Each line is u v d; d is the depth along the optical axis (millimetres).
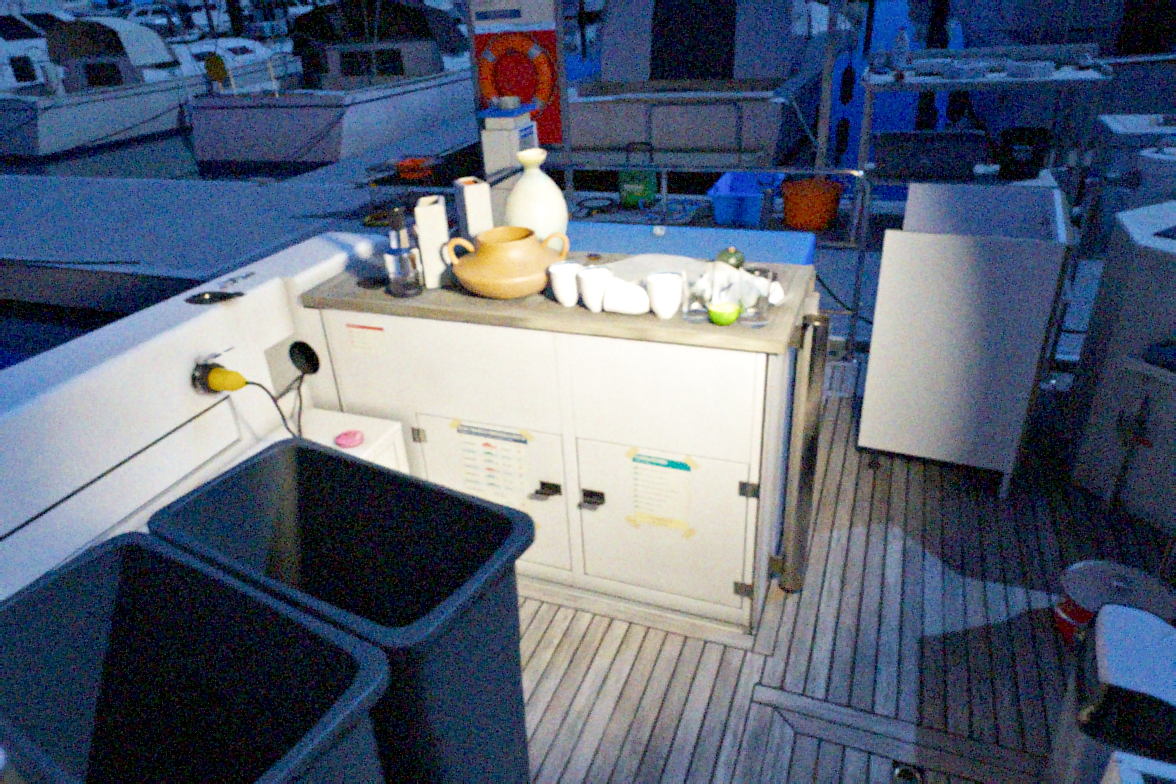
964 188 2622
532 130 4162
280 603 932
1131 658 1273
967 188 2618
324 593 1395
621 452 1934
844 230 4969
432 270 2034
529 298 1942
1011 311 2184
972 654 1903
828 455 2711
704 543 1964
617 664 1949
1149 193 2538
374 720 1004
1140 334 2122
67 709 1050
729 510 1889
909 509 2417
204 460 1932
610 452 1947
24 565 1544
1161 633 1324
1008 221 2605
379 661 840
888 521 2372
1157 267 2094
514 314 1853
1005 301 2180
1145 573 1916
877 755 1681
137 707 1136
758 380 1703
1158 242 2119
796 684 1858
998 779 1613
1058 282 2102
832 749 1700
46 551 1583
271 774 726
